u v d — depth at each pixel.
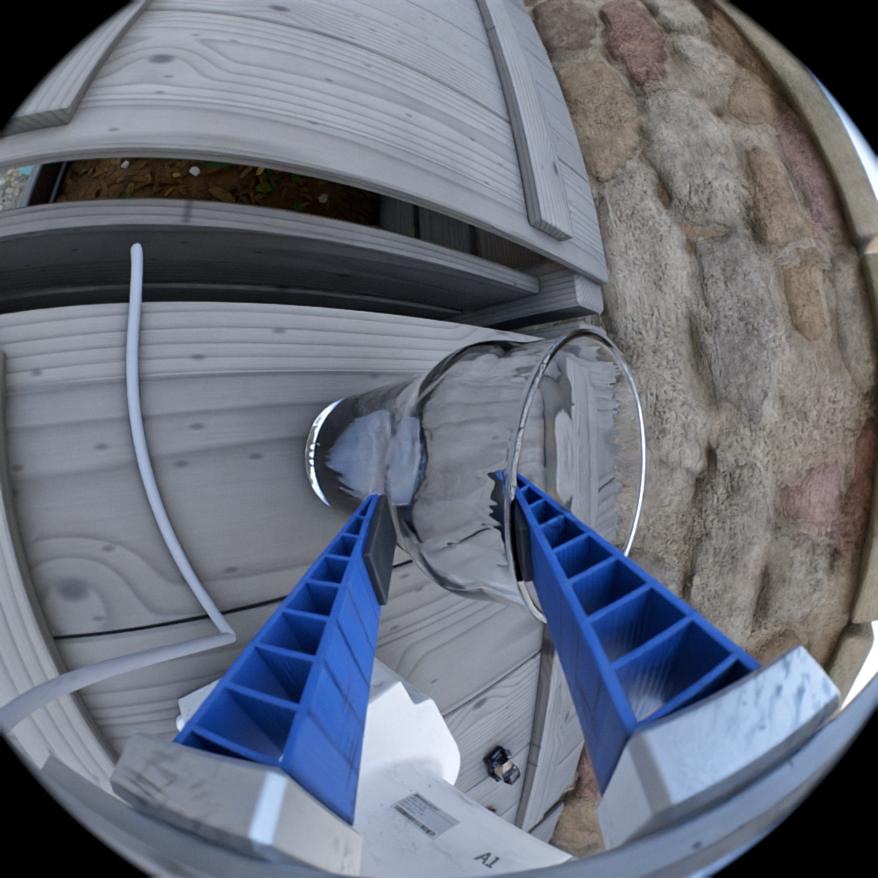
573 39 0.445
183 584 0.152
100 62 0.073
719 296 0.404
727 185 0.348
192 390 0.158
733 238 0.372
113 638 0.123
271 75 0.159
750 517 0.387
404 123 0.231
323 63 0.181
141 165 0.417
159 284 0.300
